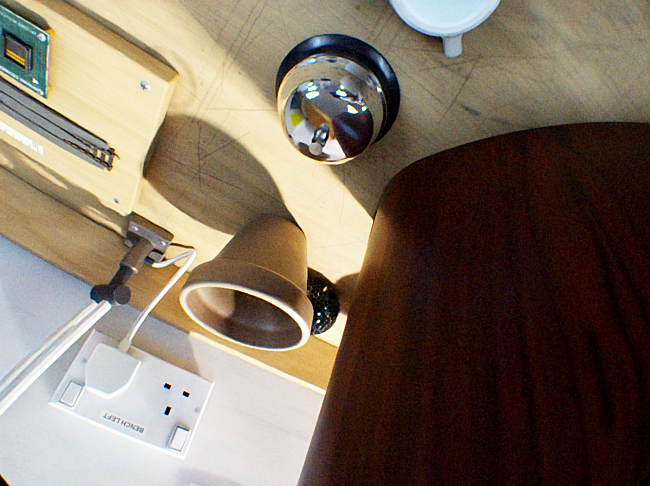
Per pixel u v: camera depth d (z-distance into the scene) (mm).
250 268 259
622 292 113
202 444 377
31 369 258
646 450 75
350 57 197
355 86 190
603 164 168
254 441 410
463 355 122
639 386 89
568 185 164
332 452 123
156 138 285
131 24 219
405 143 246
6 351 312
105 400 323
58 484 282
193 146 290
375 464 107
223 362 438
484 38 184
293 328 320
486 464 92
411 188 228
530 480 84
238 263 261
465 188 197
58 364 336
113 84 238
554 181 170
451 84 208
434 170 229
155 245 398
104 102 251
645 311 105
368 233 323
